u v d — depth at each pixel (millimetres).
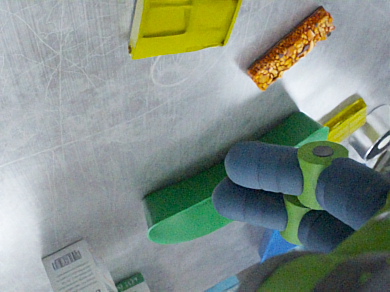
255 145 116
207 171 484
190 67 346
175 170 460
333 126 566
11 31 236
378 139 619
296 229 121
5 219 370
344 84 513
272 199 124
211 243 706
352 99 561
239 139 480
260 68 377
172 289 807
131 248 558
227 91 398
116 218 475
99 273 449
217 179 473
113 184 419
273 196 124
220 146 470
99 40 278
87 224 452
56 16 246
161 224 500
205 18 293
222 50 350
